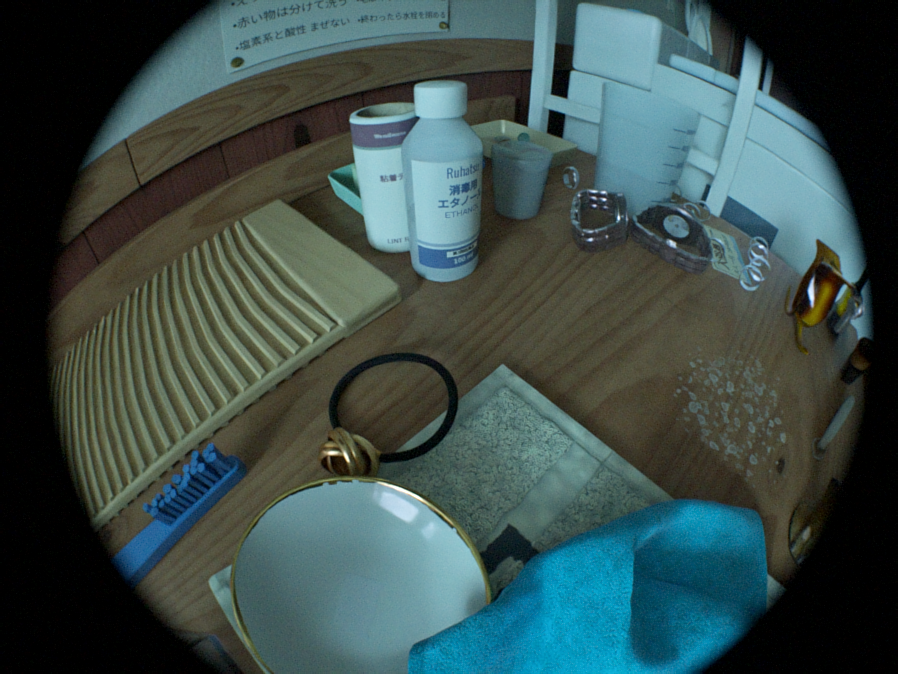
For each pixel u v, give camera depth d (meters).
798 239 0.291
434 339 0.203
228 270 0.225
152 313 0.202
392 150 0.197
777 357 0.190
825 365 0.182
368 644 0.093
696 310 0.220
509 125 0.427
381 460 0.147
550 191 0.326
